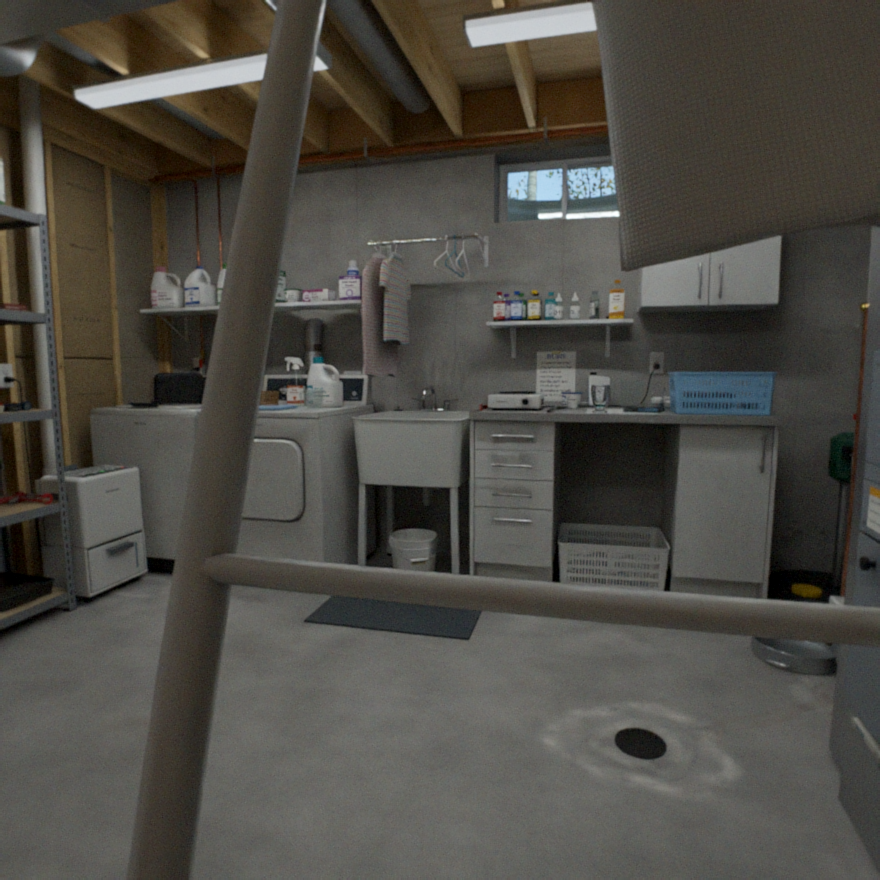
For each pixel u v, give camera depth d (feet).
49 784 5.062
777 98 0.518
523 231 10.769
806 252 9.612
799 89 0.513
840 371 9.687
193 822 0.419
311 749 5.624
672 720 6.057
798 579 9.576
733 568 8.709
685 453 8.700
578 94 9.985
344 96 8.976
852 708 4.679
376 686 6.785
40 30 5.824
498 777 5.222
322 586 0.418
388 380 11.789
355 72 9.159
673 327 10.296
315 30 0.565
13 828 4.535
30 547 9.772
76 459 10.686
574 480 11.062
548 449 9.223
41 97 9.603
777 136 0.518
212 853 4.351
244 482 0.478
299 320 12.141
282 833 4.561
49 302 8.363
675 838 4.479
